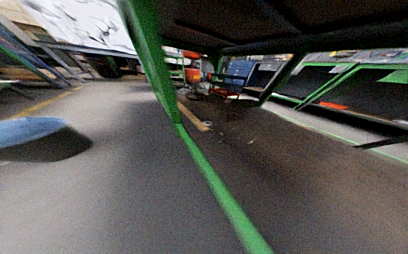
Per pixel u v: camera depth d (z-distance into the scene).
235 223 0.204
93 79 2.096
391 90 1.102
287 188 0.276
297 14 0.334
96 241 0.263
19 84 1.300
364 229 0.213
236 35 0.585
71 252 0.244
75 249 0.249
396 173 0.367
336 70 1.073
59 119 0.451
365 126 1.237
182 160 0.517
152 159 0.504
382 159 0.431
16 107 0.813
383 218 0.235
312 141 0.504
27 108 0.816
